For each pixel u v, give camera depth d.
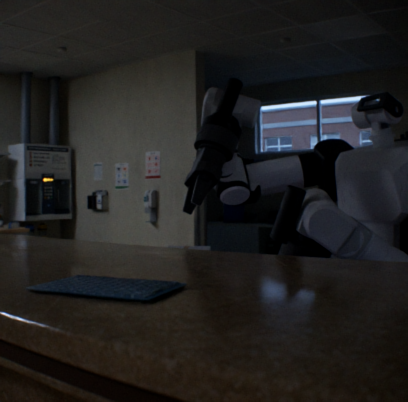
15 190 5.855
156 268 0.581
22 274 0.534
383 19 4.116
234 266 0.589
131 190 5.753
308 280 0.485
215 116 1.112
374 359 0.246
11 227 5.402
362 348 0.266
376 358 0.248
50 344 0.327
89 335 0.307
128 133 5.769
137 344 0.286
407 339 0.276
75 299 0.409
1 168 5.878
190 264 0.611
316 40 4.823
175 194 5.365
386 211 1.106
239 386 0.237
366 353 0.257
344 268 0.552
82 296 0.422
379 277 0.486
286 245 0.889
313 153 1.394
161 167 5.476
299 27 4.430
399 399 0.195
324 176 1.335
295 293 0.424
